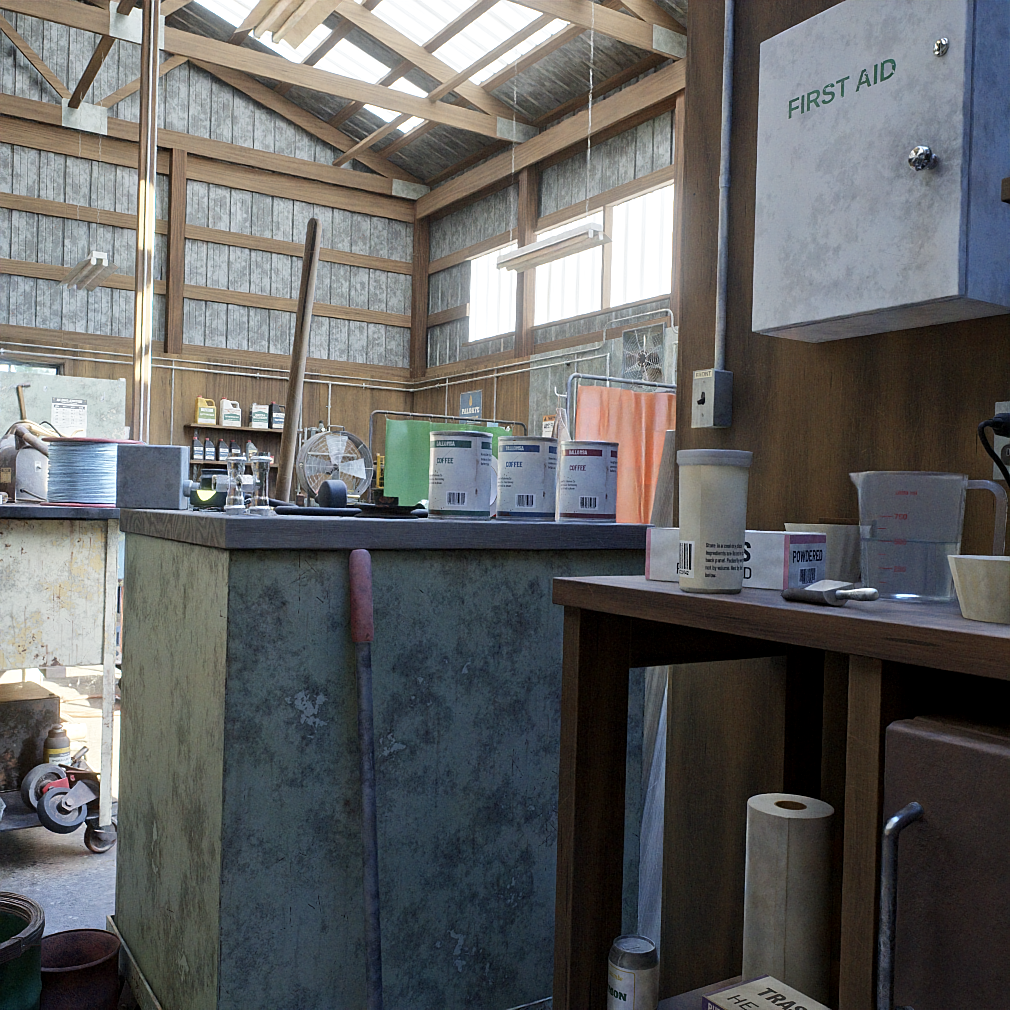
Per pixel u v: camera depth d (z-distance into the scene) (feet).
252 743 4.476
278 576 4.526
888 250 4.501
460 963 5.080
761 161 5.161
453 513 5.157
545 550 5.314
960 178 4.210
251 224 34.826
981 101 4.263
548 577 5.327
